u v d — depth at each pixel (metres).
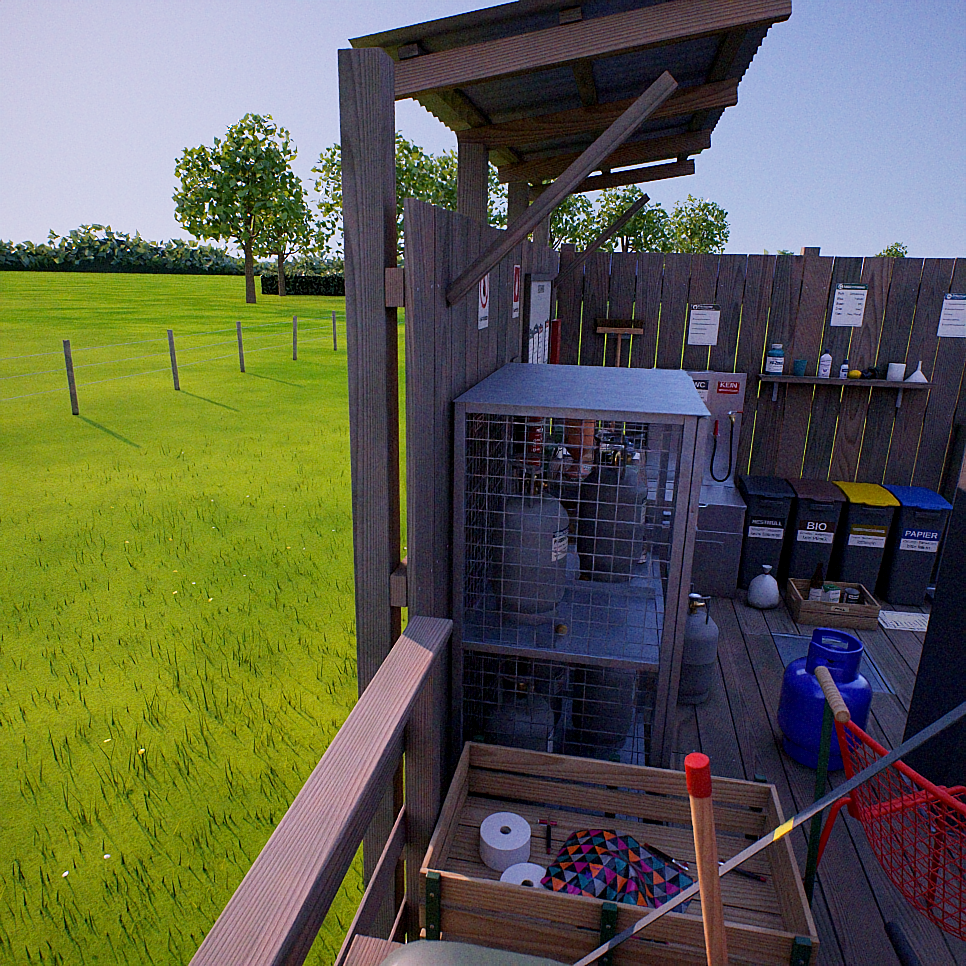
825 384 4.290
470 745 2.028
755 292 4.225
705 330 4.333
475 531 2.384
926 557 4.022
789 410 4.369
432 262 1.625
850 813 1.864
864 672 3.416
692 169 3.696
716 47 1.997
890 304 4.107
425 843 1.736
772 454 4.461
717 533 4.081
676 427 4.395
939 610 2.549
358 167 1.452
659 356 4.429
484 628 2.150
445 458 1.890
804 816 0.956
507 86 2.070
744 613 3.983
